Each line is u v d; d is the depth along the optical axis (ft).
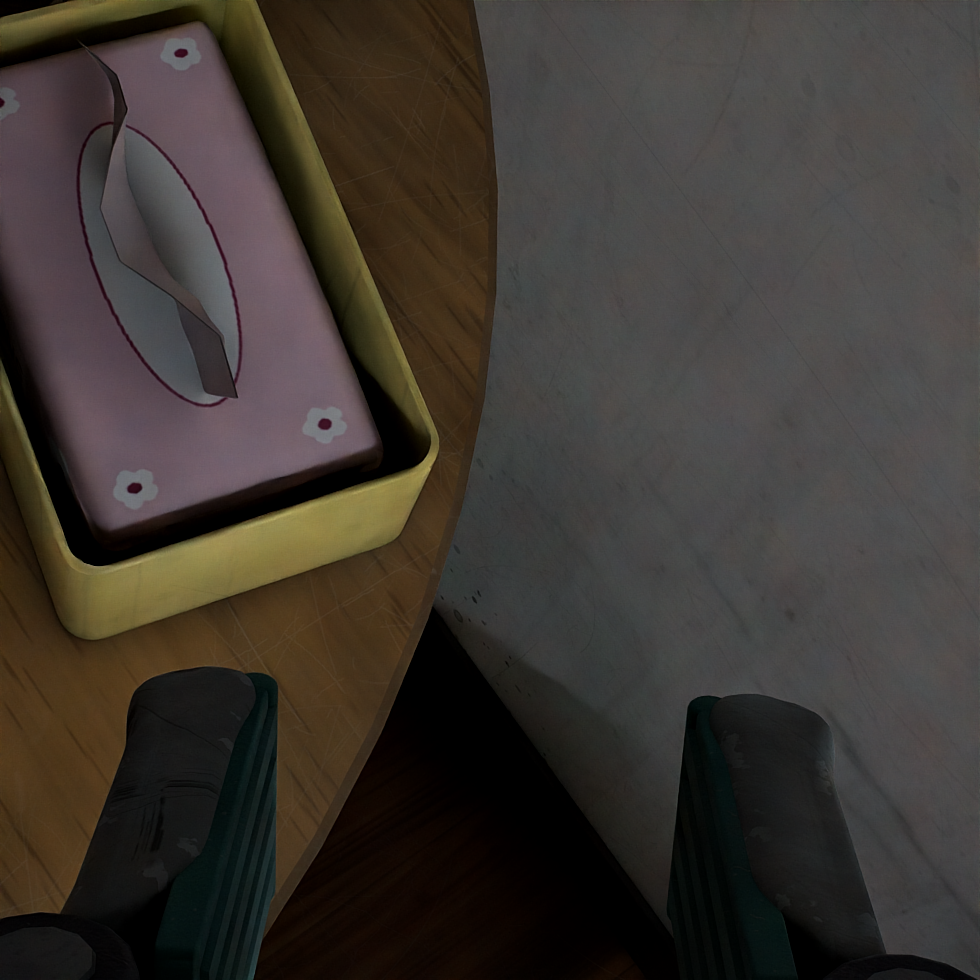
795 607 3.323
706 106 2.783
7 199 2.230
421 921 4.797
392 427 2.319
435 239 2.561
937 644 3.020
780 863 0.561
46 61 2.302
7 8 2.416
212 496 2.161
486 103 2.649
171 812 0.567
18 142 2.256
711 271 2.995
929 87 2.385
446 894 4.831
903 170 2.505
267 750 0.623
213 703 0.618
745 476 3.232
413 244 2.552
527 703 4.600
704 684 3.768
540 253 3.409
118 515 2.131
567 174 3.195
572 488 3.794
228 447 2.180
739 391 3.109
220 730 0.608
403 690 4.984
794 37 2.545
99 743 2.261
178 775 0.585
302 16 2.636
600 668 4.139
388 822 4.864
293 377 2.222
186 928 0.525
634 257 3.159
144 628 2.316
